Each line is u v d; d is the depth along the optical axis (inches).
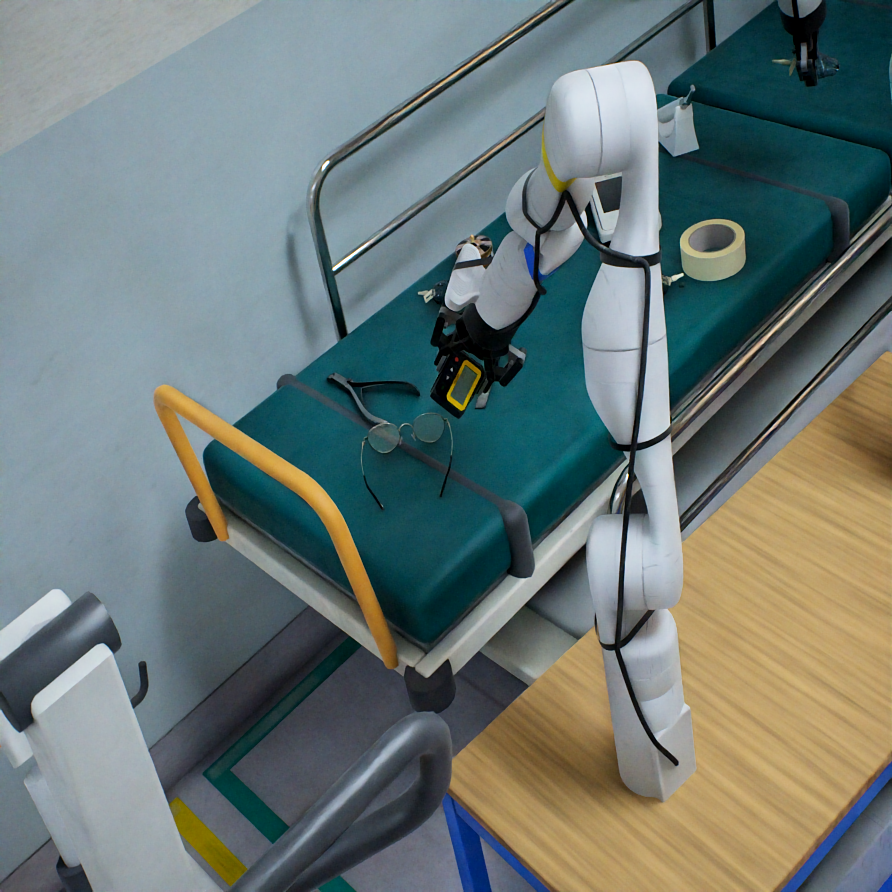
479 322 71.02
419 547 75.07
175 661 97.52
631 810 64.47
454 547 74.48
